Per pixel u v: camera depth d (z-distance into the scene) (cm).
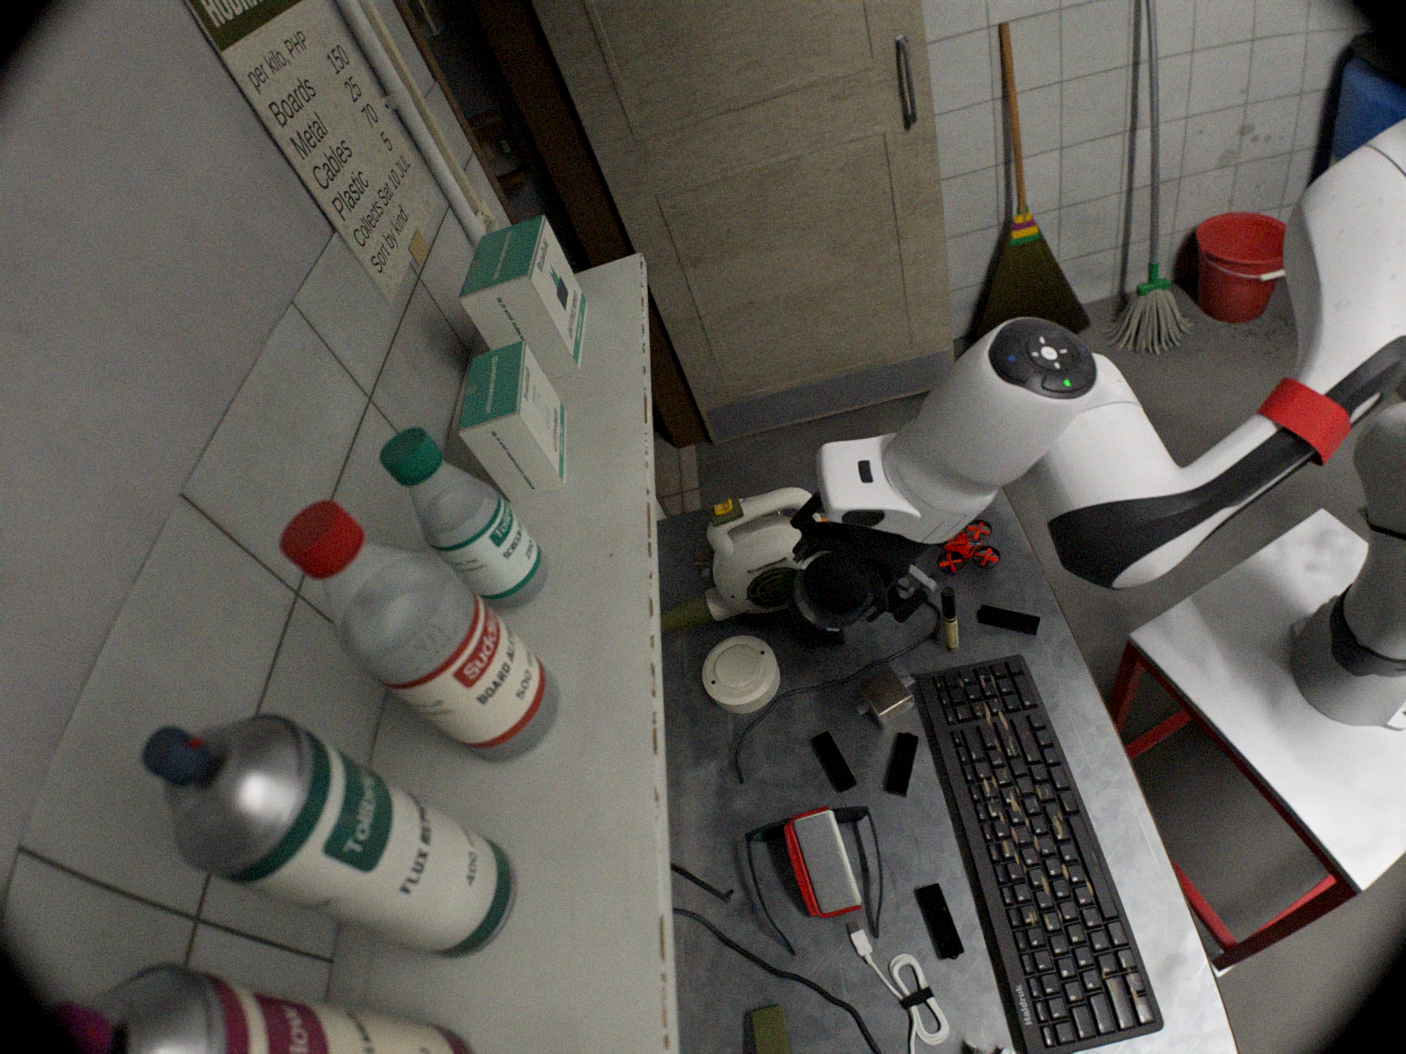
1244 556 168.3
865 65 161.2
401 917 31.5
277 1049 22.4
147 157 40.0
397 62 76.4
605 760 42.3
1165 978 63.2
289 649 43.1
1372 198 36.6
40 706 27.5
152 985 20.9
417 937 33.3
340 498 51.8
